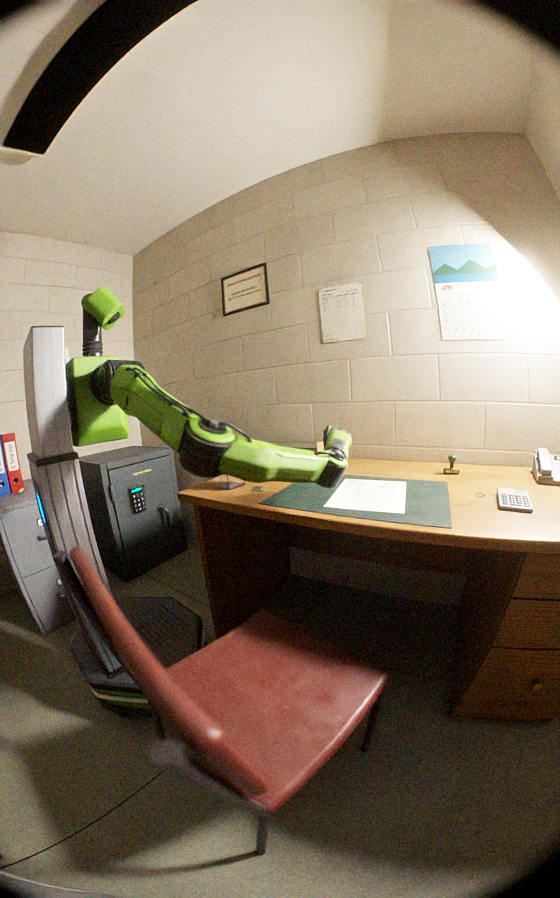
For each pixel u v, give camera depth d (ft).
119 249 6.059
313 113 2.334
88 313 2.335
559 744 0.793
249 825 1.117
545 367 2.545
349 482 3.146
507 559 1.828
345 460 2.064
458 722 1.790
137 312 6.782
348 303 3.961
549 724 1.115
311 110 2.272
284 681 1.607
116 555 5.262
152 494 5.881
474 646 2.077
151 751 0.374
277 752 1.062
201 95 1.909
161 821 1.076
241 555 4.056
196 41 0.919
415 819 0.866
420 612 3.819
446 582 3.818
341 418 4.422
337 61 1.246
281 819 1.172
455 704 1.869
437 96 1.412
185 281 5.674
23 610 3.968
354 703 1.342
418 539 1.858
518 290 2.512
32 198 3.056
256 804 0.621
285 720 1.287
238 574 4.010
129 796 1.291
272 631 2.133
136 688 2.136
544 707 1.196
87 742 1.831
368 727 1.678
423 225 3.000
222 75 1.570
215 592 3.592
